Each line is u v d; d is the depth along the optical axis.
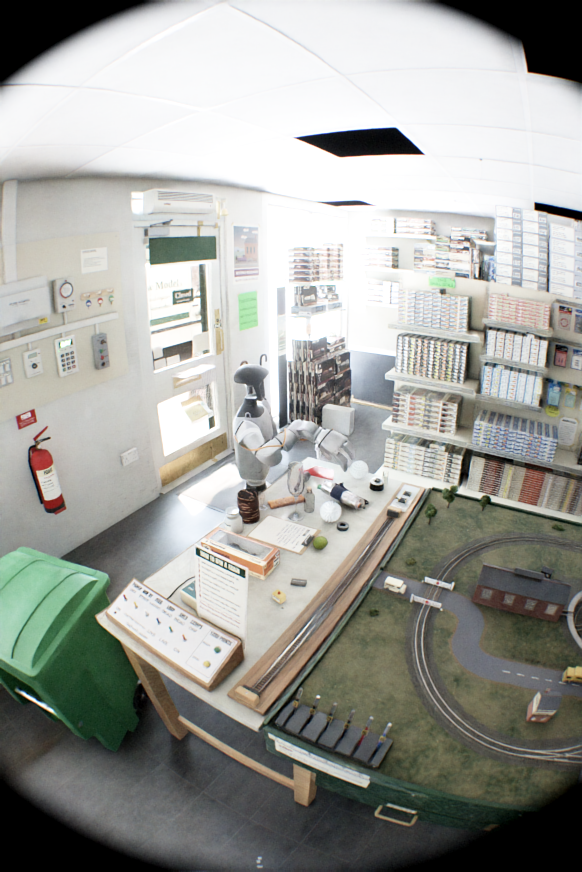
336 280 4.324
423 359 2.828
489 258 3.956
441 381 2.779
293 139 1.756
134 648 0.955
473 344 2.766
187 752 1.308
